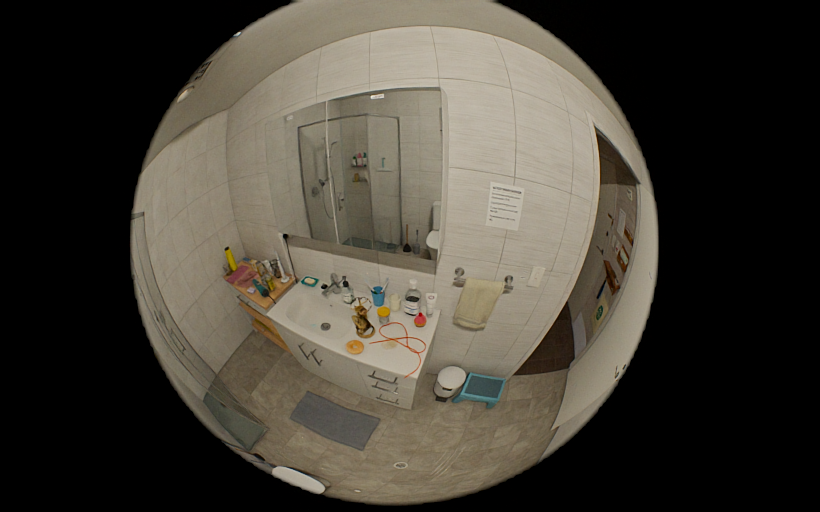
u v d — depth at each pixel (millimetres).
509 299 971
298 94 817
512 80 486
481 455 572
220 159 1202
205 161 1015
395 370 820
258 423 666
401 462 683
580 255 689
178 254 860
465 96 620
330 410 1182
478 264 950
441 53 528
